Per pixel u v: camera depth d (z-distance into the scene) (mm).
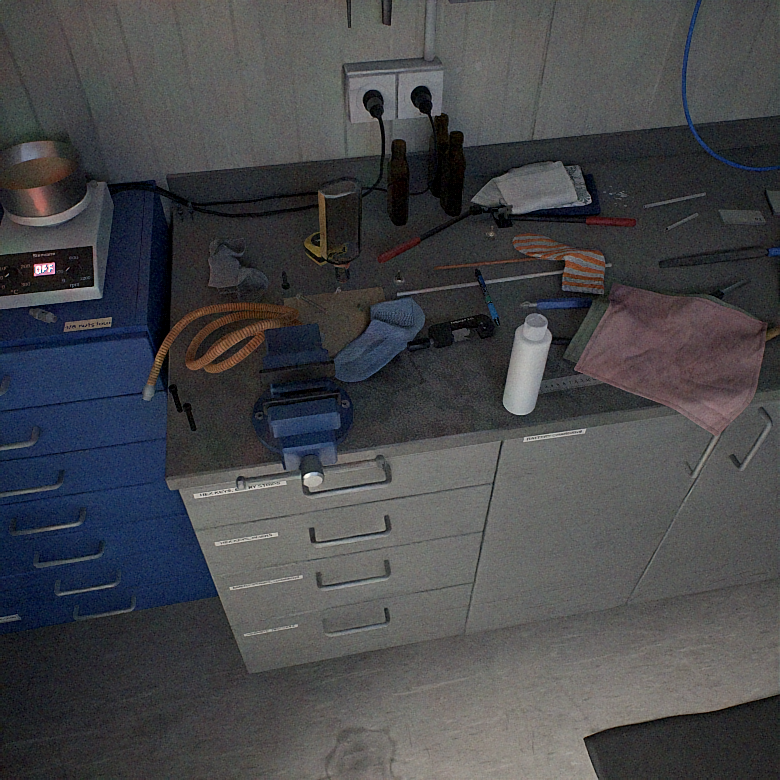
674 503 1351
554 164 1455
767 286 1243
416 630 1562
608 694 1645
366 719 1605
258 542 1176
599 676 1672
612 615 1775
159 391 1184
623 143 1502
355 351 1122
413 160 1436
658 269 1275
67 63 1203
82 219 1181
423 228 1360
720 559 1587
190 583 1658
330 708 1620
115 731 1588
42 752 1559
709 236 1344
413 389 1074
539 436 1103
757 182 1472
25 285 1101
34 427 1187
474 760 1549
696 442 1204
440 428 1022
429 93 1283
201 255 1299
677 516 1393
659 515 1376
